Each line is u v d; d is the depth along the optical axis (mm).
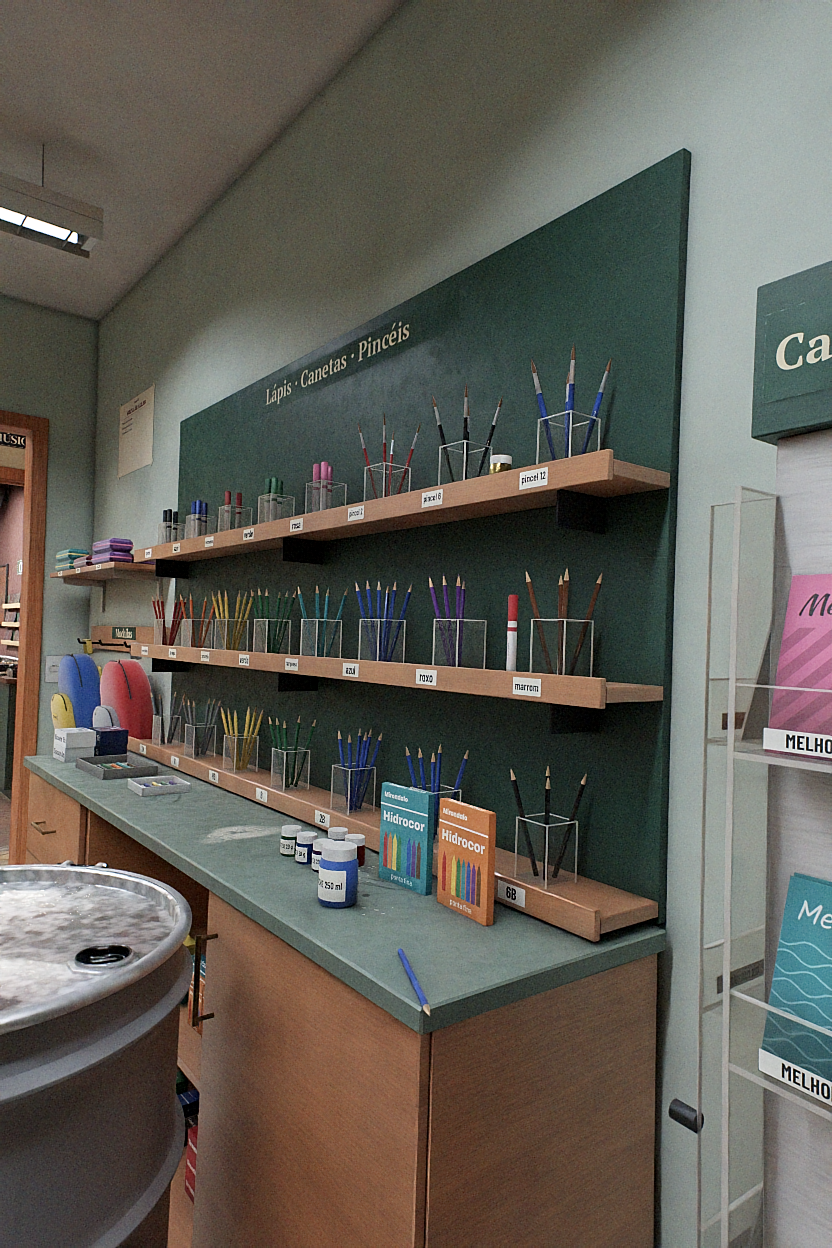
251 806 1860
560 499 1197
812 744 590
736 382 1112
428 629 1612
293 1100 1111
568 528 1210
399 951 1013
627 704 1214
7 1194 873
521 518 1410
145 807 1819
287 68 2006
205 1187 1327
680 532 1173
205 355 2650
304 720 2004
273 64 1995
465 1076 934
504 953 1036
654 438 1192
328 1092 1041
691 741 1147
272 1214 1145
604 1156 1087
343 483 1893
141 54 1984
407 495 1446
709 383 1145
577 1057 1053
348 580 1861
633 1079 1125
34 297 3436
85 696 3265
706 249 1159
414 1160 894
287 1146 1119
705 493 1143
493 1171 963
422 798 1265
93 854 2016
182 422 2745
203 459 2587
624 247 1251
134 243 2921
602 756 1249
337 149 2003
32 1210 891
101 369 3613
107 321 3557
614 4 1314
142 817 1722
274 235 2269
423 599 1629
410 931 1102
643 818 1184
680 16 1213
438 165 1671
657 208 1205
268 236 2299
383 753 1724
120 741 2486
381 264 1830
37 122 2265
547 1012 1018
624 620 1223
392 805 1320
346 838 1403
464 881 1173
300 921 1127
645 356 1211
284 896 1231
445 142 1655
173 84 2082
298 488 2070
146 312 3139
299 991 1110
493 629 1458
